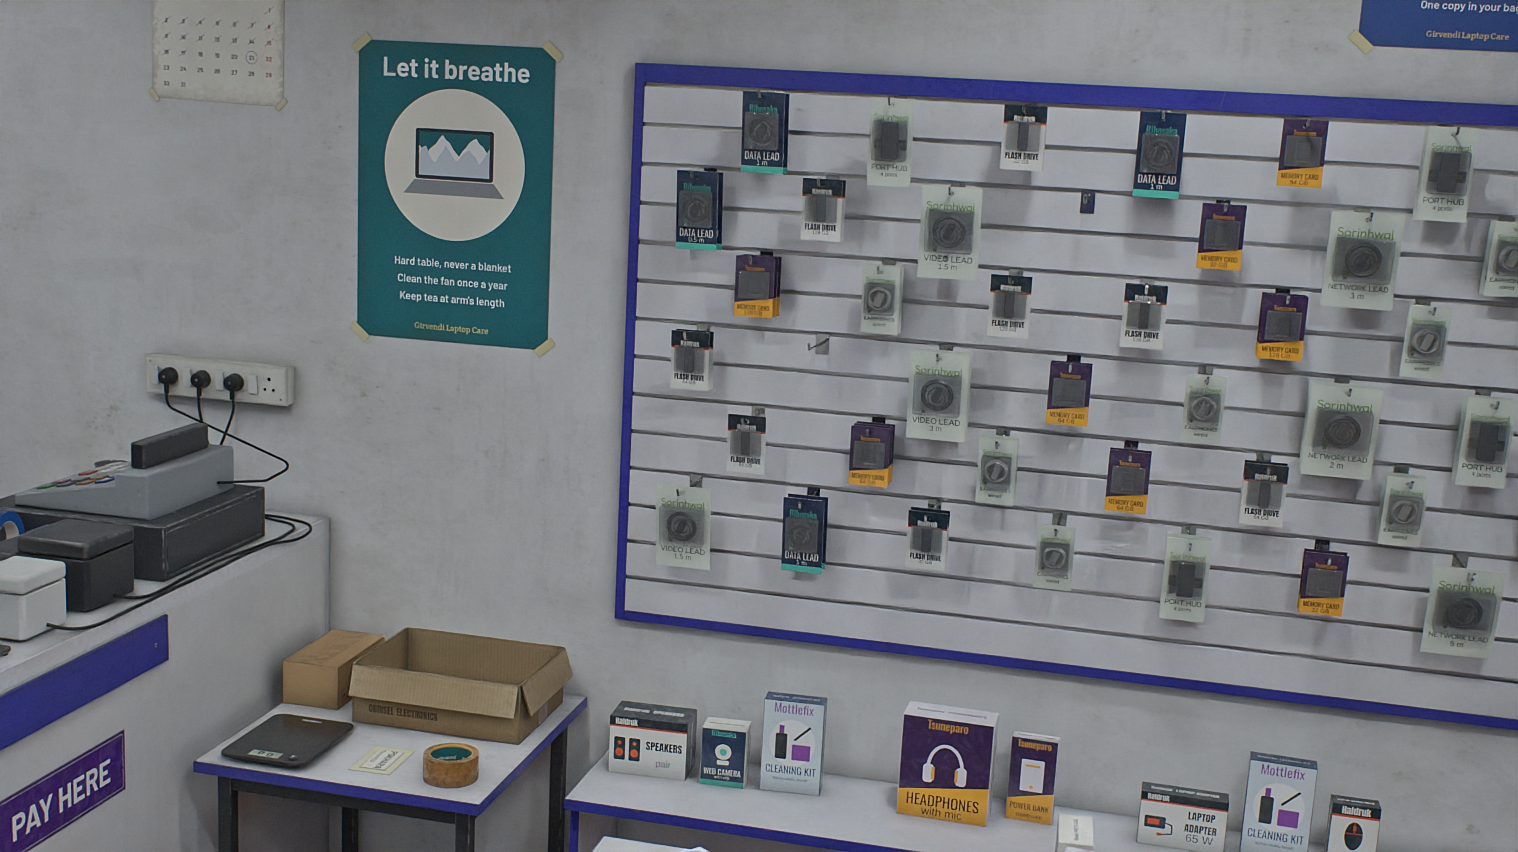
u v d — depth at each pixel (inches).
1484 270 114.12
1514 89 113.87
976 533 127.03
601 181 129.84
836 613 130.71
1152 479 123.27
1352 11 115.36
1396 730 123.19
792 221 126.09
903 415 126.73
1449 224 115.54
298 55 133.80
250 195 136.90
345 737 125.98
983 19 121.11
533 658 135.32
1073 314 122.96
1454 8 113.80
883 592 129.53
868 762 133.14
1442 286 116.34
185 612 119.79
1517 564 118.42
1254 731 125.62
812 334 127.57
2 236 142.90
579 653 137.29
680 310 129.33
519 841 141.62
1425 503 115.74
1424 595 120.25
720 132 126.17
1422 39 114.60
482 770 121.22
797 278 126.77
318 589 139.49
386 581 140.21
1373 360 118.25
